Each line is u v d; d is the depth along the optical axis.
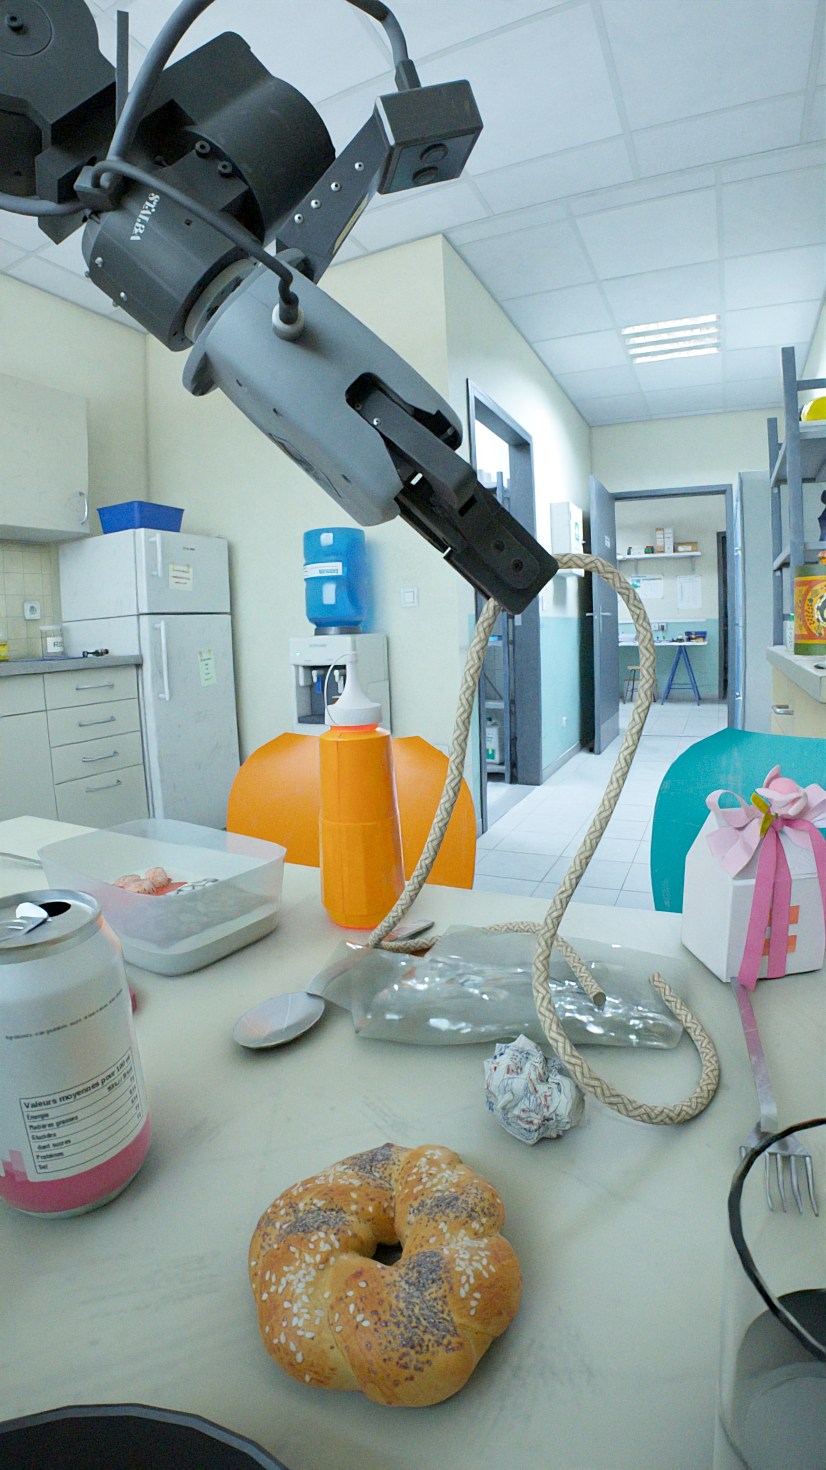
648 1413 0.146
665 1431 0.141
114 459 3.287
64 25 0.192
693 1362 0.158
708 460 5.157
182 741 2.945
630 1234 0.205
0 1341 0.166
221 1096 0.290
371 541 2.947
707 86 1.753
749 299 3.150
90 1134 0.212
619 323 3.511
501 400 3.340
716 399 4.745
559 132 1.994
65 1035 0.207
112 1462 0.126
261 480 3.170
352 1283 0.167
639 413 5.145
